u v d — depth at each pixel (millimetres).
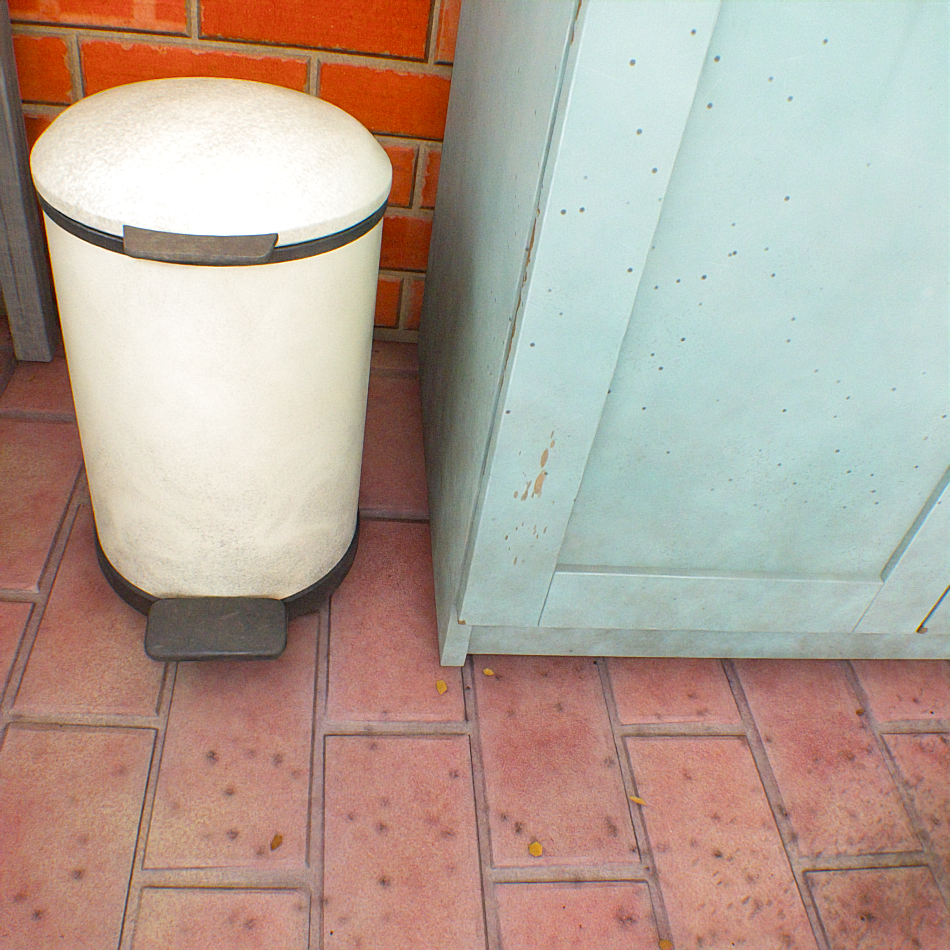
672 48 355
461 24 729
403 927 506
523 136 447
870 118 388
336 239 479
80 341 509
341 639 658
